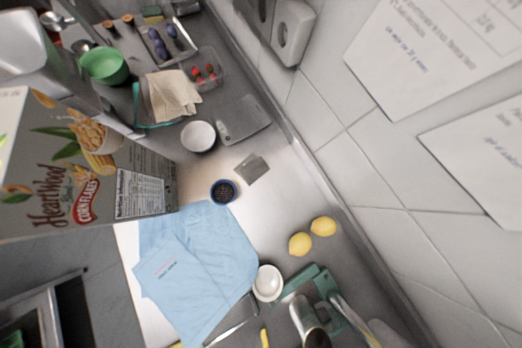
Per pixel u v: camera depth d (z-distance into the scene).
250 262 0.393
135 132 0.468
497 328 0.209
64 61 0.317
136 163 0.290
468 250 0.195
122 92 0.519
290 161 0.488
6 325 0.817
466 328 0.250
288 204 0.448
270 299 0.352
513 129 0.124
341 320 0.359
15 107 0.146
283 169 0.479
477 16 0.115
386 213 0.290
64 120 0.181
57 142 0.170
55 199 0.158
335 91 0.266
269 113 0.535
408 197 0.235
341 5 0.196
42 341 0.797
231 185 0.438
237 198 0.443
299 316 0.327
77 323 1.008
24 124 0.146
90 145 0.207
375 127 0.231
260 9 0.297
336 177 0.383
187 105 0.519
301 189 0.464
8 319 0.827
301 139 0.447
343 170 0.346
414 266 0.288
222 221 0.420
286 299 0.380
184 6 0.613
